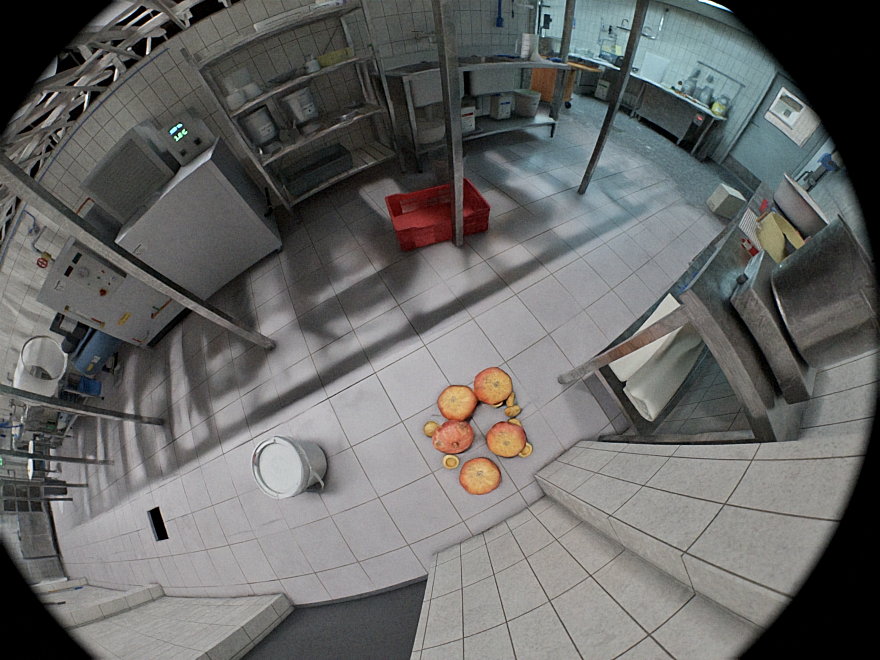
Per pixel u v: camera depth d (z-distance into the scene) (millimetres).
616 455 637
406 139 1812
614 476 536
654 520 277
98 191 652
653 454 478
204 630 406
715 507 180
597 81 2571
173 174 976
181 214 1015
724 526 137
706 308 290
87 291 869
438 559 828
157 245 1043
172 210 955
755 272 221
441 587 600
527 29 1097
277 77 927
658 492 338
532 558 544
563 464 880
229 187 1087
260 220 1405
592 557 396
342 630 564
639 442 678
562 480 747
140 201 939
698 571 120
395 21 909
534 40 1060
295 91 1020
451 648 294
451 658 259
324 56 867
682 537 190
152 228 941
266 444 960
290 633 556
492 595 454
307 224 1839
